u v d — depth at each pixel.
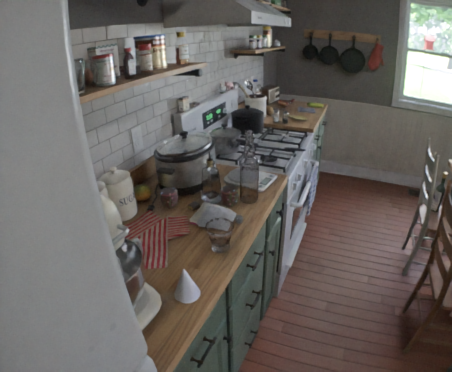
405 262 2.093
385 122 2.989
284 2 2.417
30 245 0.180
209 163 1.170
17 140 0.161
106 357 0.269
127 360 0.304
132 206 1.136
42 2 0.149
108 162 1.220
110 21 1.052
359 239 2.391
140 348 0.327
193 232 1.070
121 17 1.098
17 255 0.171
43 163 0.182
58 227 0.202
